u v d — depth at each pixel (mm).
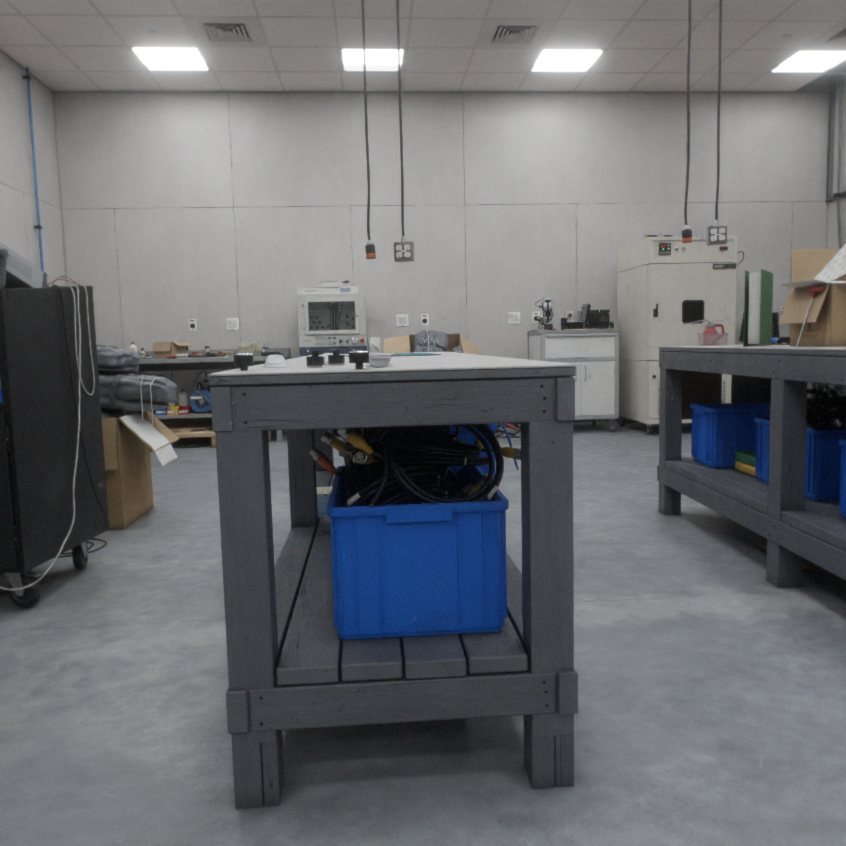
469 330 8147
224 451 1428
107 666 2198
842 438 2812
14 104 6749
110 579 3031
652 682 2014
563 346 7279
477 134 7940
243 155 7782
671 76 7573
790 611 2506
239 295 7925
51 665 2215
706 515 3874
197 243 7838
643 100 8034
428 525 1596
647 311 6984
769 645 2236
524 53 6874
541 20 6165
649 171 8117
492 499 1739
